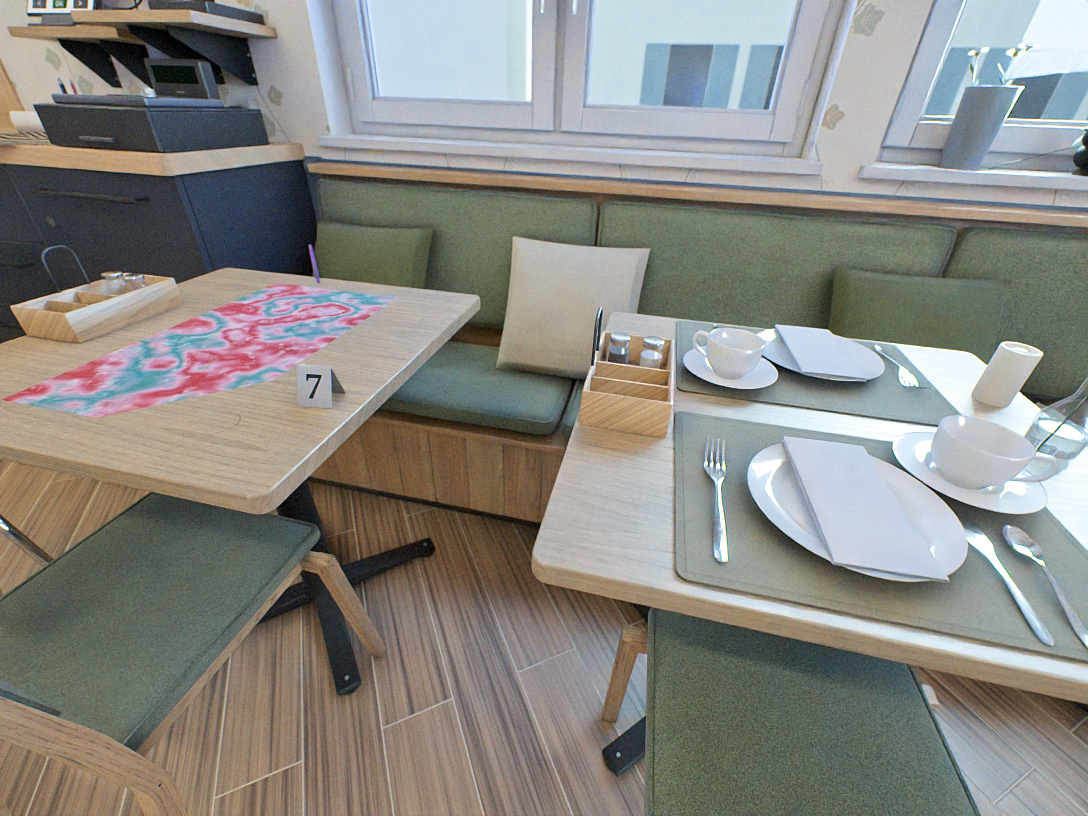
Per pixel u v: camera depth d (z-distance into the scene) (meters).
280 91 1.437
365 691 1.057
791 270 1.277
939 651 0.395
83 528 1.423
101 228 1.271
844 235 1.222
